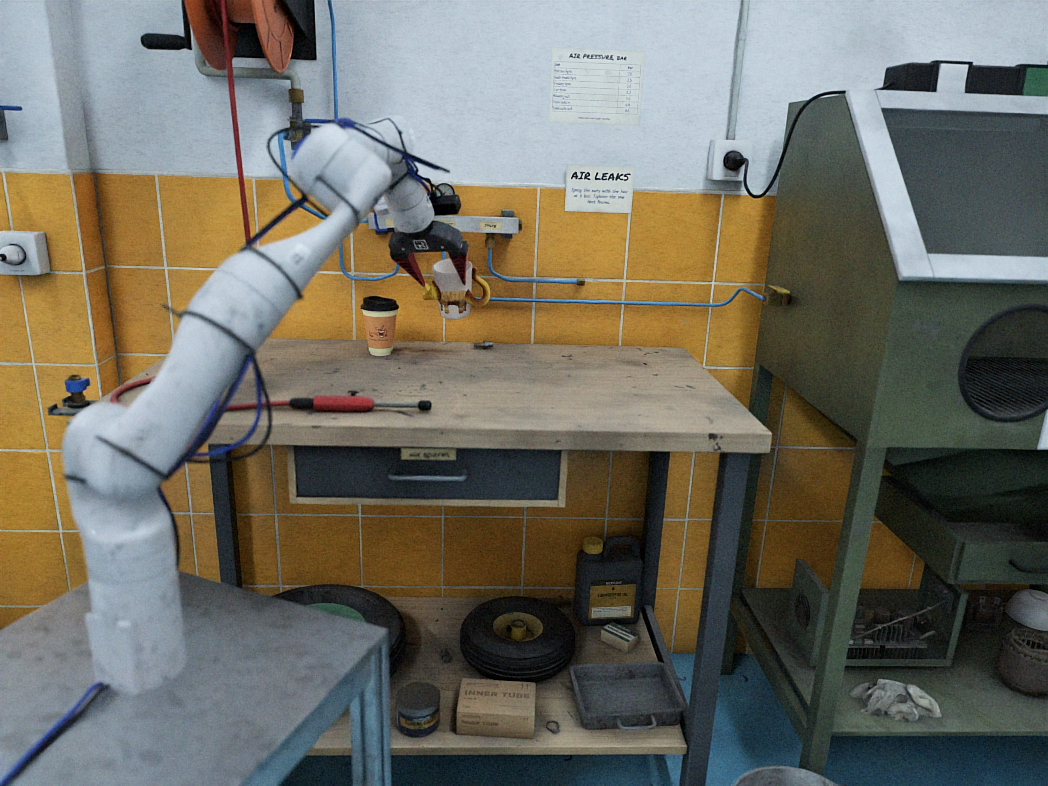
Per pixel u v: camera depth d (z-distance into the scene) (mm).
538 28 1615
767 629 1783
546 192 1709
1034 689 1569
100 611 873
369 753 1057
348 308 1770
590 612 1837
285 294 901
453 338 1801
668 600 2041
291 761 862
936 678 1633
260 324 885
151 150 1656
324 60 1616
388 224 1644
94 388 1700
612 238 1746
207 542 1935
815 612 1617
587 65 1639
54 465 1750
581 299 1786
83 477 817
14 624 1016
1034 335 1790
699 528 1980
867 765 1730
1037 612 1820
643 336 1819
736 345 1835
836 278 1389
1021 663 1571
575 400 1388
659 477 1852
